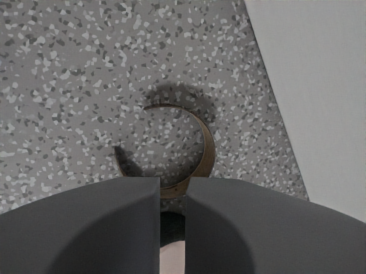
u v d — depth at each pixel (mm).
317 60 171
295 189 264
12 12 163
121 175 199
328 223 56
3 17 162
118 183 86
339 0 137
